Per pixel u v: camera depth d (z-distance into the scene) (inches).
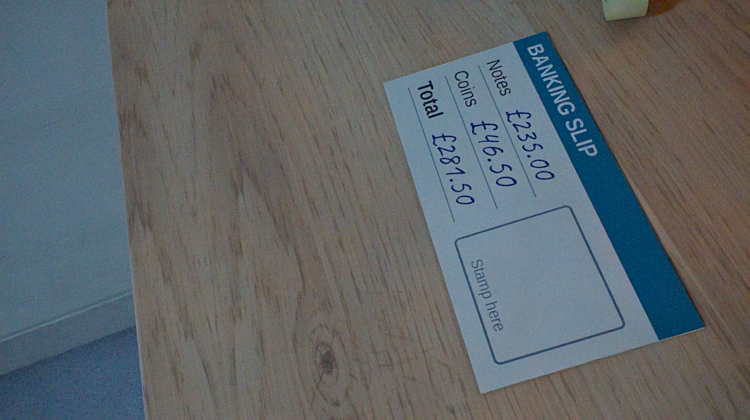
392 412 12.51
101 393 47.19
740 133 14.10
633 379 11.95
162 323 14.51
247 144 16.72
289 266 14.62
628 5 15.26
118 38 19.95
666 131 14.49
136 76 18.89
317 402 12.90
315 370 13.25
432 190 14.84
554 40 16.48
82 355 49.11
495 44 16.80
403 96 16.44
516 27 16.96
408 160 15.40
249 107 17.37
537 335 12.66
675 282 12.66
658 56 15.58
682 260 12.92
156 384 13.78
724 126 14.27
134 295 15.06
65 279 44.40
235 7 19.61
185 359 13.95
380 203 15.00
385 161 15.58
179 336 14.26
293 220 15.24
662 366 11.97
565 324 12.66
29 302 45.10
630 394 11.83
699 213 13.35
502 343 12.72
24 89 33.61
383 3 18.42
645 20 16.23
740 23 15.61
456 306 13.29
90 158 37.78
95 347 49.25
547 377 12.27
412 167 15.27
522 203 14.21
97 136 36.83
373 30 17.94
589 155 14.49
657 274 12.81
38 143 36.14
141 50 19.44
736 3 15.94
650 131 14.57
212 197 16.06
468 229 14.14
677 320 12.28
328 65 17.59
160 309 14.71
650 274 12.84
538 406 12.04
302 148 16.29
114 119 36.32
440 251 14.00
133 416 45.79
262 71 17.98
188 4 20.12
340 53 17.74
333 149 16.08
